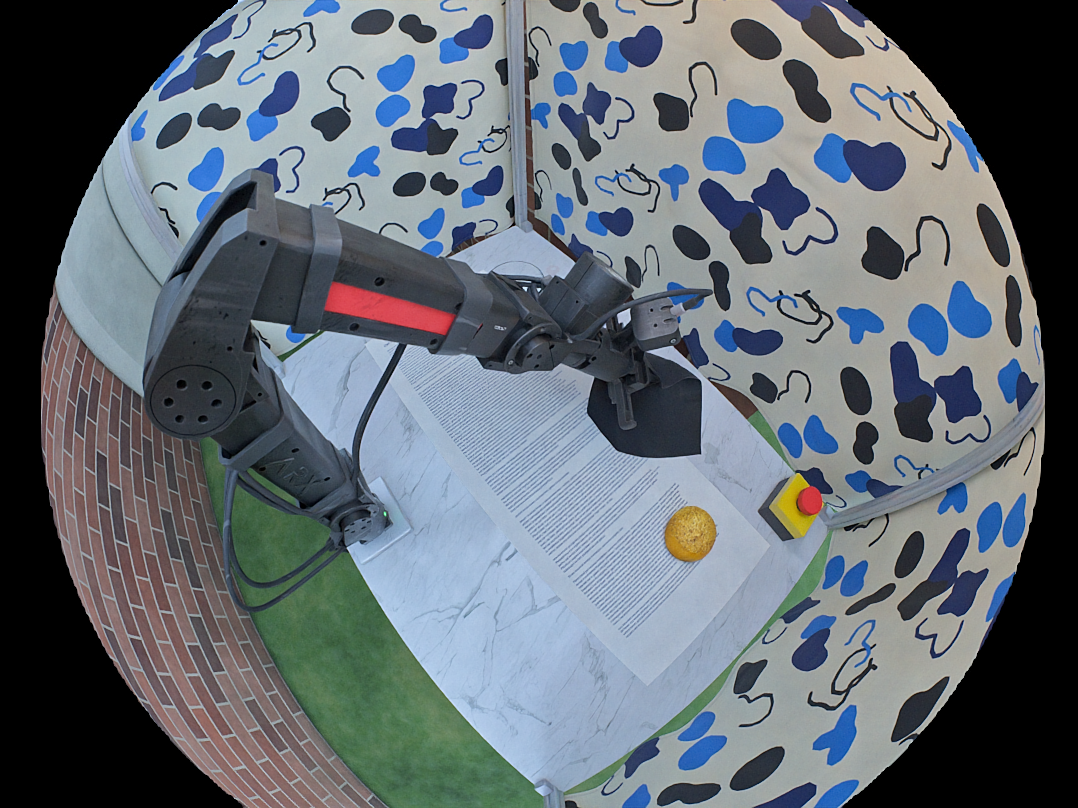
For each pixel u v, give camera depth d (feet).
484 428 1.694
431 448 1.646
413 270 0.588
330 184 1.397
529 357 0.970
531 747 1.039
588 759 1.005
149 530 2.174
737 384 1.760
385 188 1.593
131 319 2.659
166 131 0.477
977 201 0.250
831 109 0.580
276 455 0.660
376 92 1.124
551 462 1.623
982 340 0.468
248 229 0.287
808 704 0.622
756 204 1.080
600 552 1.442
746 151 0.936
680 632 1.272
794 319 1.231
